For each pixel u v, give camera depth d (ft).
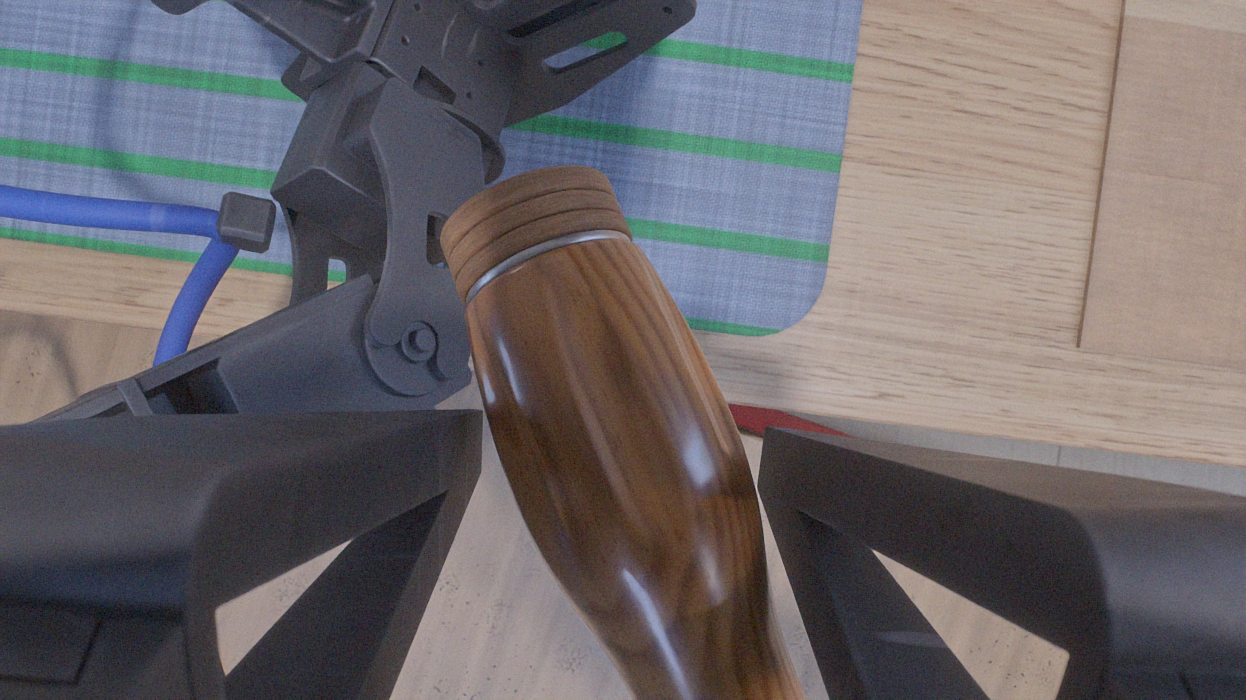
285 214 0.834
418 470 0.329
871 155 1.207
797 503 0.380
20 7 1.194
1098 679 0.183
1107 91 1.204
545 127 1.200
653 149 1.201
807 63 1.196
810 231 1.204
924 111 1.205
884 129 1.206
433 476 0.351
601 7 0.807
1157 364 1.217
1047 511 0.203
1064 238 1.211
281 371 0.648
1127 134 1.195
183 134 1.200
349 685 0.289
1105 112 1.205
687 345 0.397
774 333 1.210
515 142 1.200
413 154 0.732
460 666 1.490
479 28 0.855
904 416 1.220
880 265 1.213
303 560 0.232
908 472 0.275
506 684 1.491
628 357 0.363
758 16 1.194
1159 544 0.187
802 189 1.202
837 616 0.330
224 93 1.198
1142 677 0.180
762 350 1.217
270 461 0.207
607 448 0.355
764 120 1.199
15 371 1.473
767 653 0.357
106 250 1.206
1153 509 0.199
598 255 0.382
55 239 1.206
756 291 1.207
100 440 0.198
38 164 1.202
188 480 0.183
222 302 1.215
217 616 1.487
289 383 0.651
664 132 1.200
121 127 1.200
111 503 0.178
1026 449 3.660
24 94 1.198
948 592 1.485
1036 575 0.206
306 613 0.314
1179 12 1.188
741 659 0.350
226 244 0.761
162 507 0.178
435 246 0.804
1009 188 1.209
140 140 1.201
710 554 0.351
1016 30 1.201
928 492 0.262
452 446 0.376
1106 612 0.181
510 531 1.482
